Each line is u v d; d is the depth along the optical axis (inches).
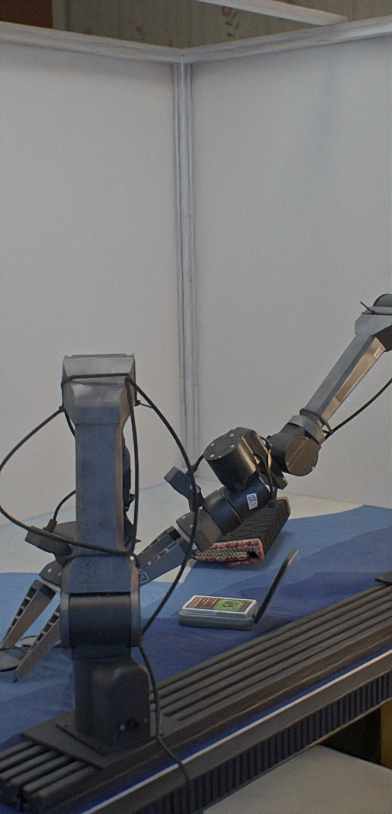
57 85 89.42
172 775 47.65
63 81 89.84
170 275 100.84
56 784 44.33
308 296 93.86
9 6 129.46
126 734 46.70
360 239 89.92
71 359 51.97
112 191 94.76
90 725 47.50
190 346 101.80
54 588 60.40
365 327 64.51
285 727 52.05
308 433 62.03
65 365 51.45
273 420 97.87
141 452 99.92
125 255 96.49
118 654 47.43
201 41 123.51
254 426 99.32
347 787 91.01
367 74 87.66
